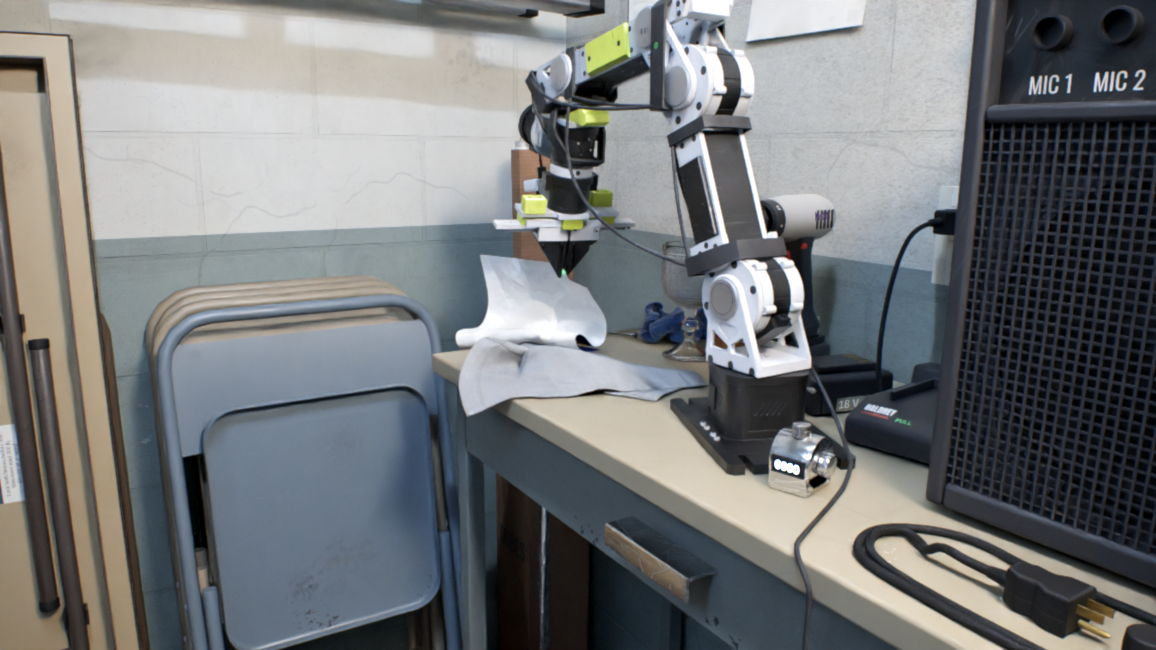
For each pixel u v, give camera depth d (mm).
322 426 1297
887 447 774
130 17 1247
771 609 653
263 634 1271
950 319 620
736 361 794
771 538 609
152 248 1326
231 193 1376
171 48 1286
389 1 1456
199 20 1299
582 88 1012
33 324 1091
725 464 736
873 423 786
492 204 1641
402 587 1390
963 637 480
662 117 1416
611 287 1609
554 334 1108
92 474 1119
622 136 1525
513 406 957
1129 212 521
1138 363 514
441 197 1580
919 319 1016
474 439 1144
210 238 1371
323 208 1464
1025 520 586
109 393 1206
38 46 1071
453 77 1547
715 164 820
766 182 1219
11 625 1098
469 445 1162
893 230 1035
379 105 1482
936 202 978
